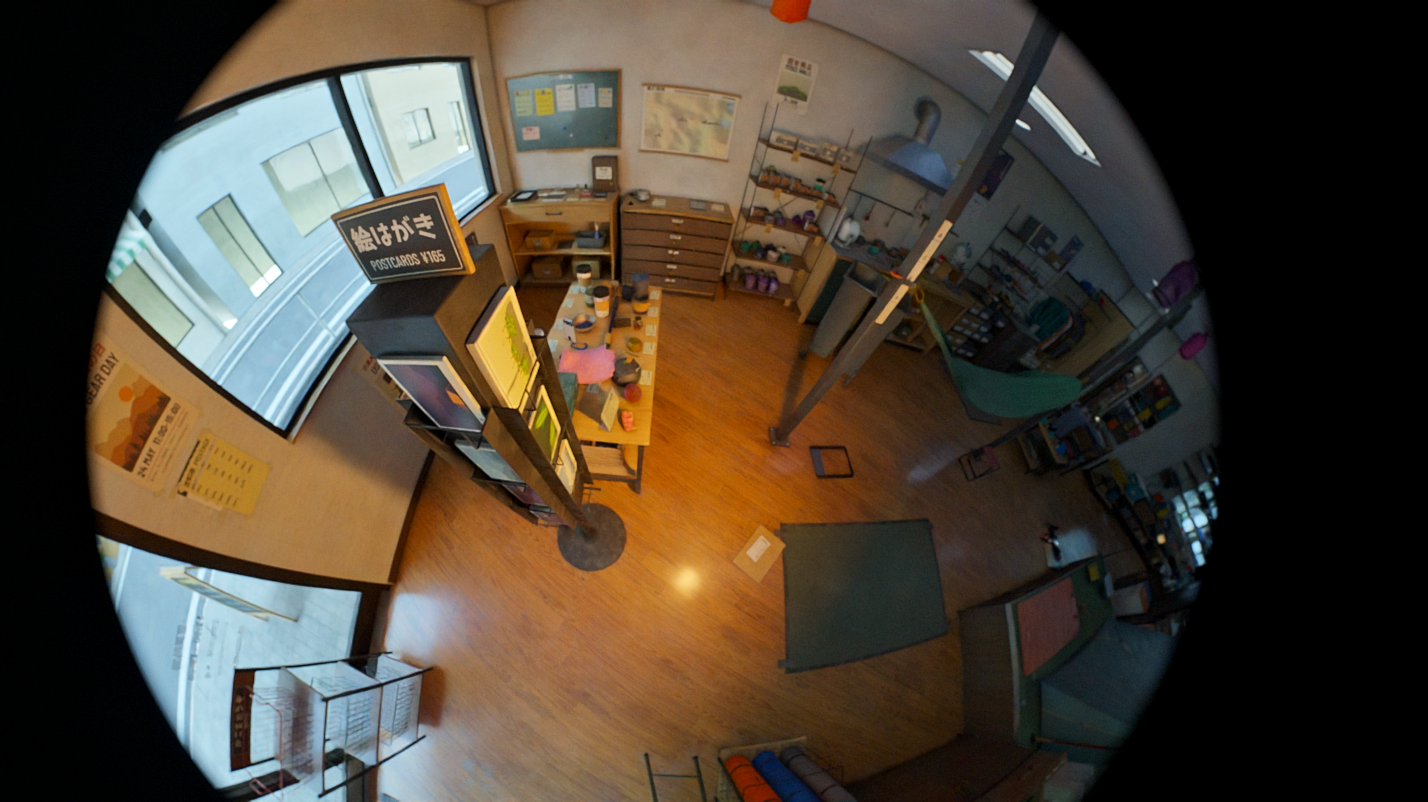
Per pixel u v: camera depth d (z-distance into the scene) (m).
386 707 0.864
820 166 1.804
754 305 2.808
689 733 1.081
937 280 2.174
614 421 1.160
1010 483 1.951
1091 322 1.689
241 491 0.498
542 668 1.207
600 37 1.108
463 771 0.828
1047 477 2.029
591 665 1.243
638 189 2.038
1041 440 2.167
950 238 1.975
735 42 1.098
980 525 1.715
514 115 1.559
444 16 0.611
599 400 1.205
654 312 1.516
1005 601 1.090
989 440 2.217
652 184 2.150
